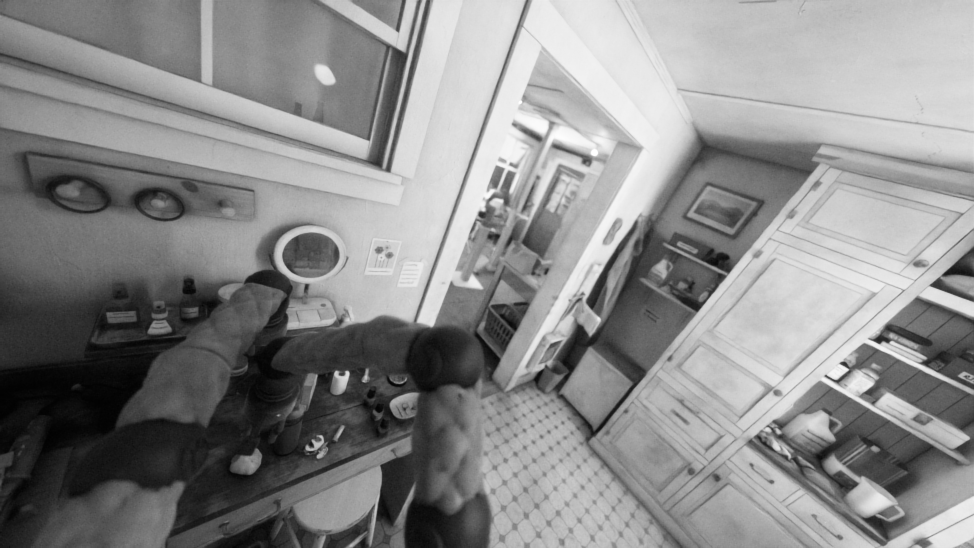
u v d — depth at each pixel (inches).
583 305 85.98
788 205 60.06
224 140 24.08
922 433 54.47
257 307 20.05
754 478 63.91
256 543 44.21
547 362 98.55
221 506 24.08
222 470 26.07
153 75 22.09
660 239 94.64
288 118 28.14
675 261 91.63
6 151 19.06
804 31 33.57
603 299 92.59
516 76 37.07
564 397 106.78
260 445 28.83
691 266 88.62
